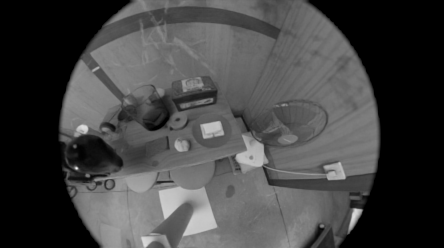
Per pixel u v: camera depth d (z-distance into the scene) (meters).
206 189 0.707
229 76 0.541
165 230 0.238
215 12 0.186
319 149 0.288
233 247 0.465
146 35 0.187
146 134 0.310
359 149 0.117
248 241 0.495
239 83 0.618
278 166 0.609
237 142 0.338
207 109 0.401
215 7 0.167
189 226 0.525
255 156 0.603
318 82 0.226
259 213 0.629
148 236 0.183
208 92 0.335
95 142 0.084
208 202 0.645
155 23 0.162
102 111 0.357
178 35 0.242
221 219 0.592
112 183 0.525
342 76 0.128
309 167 0.347
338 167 0.188
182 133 0.331
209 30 0.256
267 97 0.586
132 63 0.257
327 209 0.587
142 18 0.124
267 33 0.283
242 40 0.322
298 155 0.420
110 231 0.307
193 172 0.410
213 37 0.291
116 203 0.470
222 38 0.302
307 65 0.240
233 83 0.607
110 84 0.268
